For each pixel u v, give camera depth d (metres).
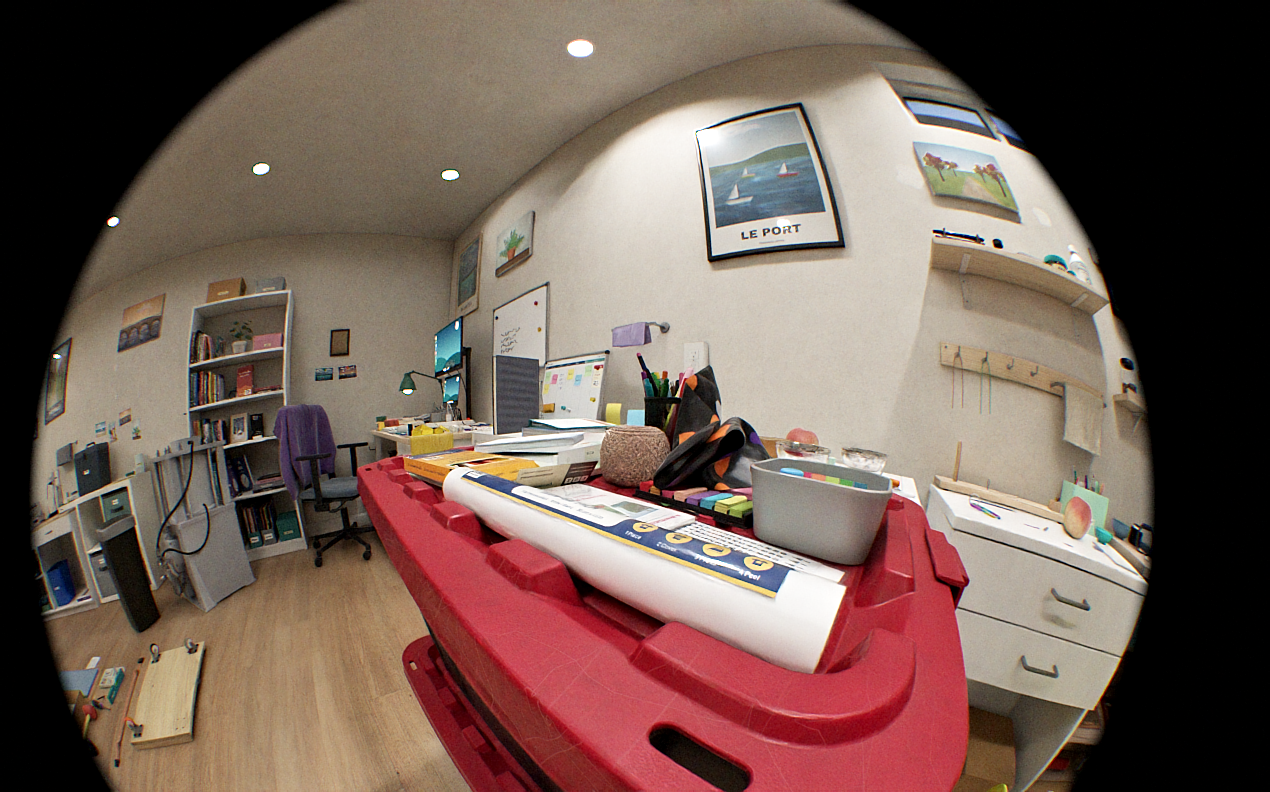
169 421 1.059
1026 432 0.326
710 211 0.819
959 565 0.135
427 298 2.304
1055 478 0.261
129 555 0.542
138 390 0.752
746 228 0.760
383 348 2.190
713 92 0.580
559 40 0.410
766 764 0.060
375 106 0.560
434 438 1.314
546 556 0.164
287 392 1.635
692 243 0.915
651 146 0.870
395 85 0.473
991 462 0.427
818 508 0.191
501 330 1.853
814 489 0.190
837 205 0.538
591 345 1.360
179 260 0.664
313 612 1.213
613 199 1.084
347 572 1.622
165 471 0.797
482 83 0.624
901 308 0.527
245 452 1.595
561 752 0.080
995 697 0.359
